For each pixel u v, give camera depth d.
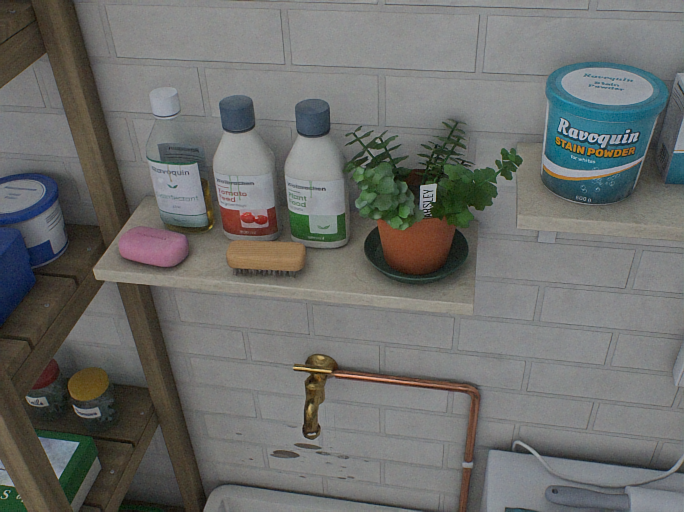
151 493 1.521
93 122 0.920
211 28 0.846
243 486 1.424
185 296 1.133
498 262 0.982
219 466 1.412
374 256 0.884
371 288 0.842
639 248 0.927
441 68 0.825
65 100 0.901
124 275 0.885
